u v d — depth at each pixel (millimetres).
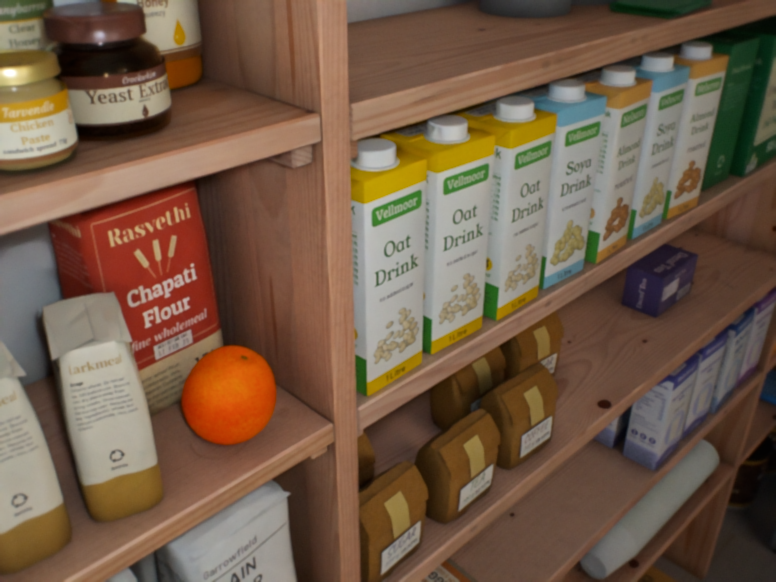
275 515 650
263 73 535
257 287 646
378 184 573
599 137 784
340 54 494
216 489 562
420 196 615
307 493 712
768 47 1029
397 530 782
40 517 492
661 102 857
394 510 775
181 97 536
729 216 1519
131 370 494
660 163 909
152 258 583
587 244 873
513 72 631
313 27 480
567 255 828
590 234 865
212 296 644
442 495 849
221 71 572
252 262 637
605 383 1111
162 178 436
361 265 598
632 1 845
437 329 705
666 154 912
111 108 438
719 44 984
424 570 833
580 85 748
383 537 771
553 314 1080
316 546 737
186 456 594
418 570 823
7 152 391
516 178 700
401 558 818
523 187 714
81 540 520
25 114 386
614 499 1264
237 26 538
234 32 543
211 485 566
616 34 730
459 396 974
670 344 1201
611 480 1303
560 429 1021
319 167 525
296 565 787
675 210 989
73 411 486
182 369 642
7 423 455
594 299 1325
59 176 401
